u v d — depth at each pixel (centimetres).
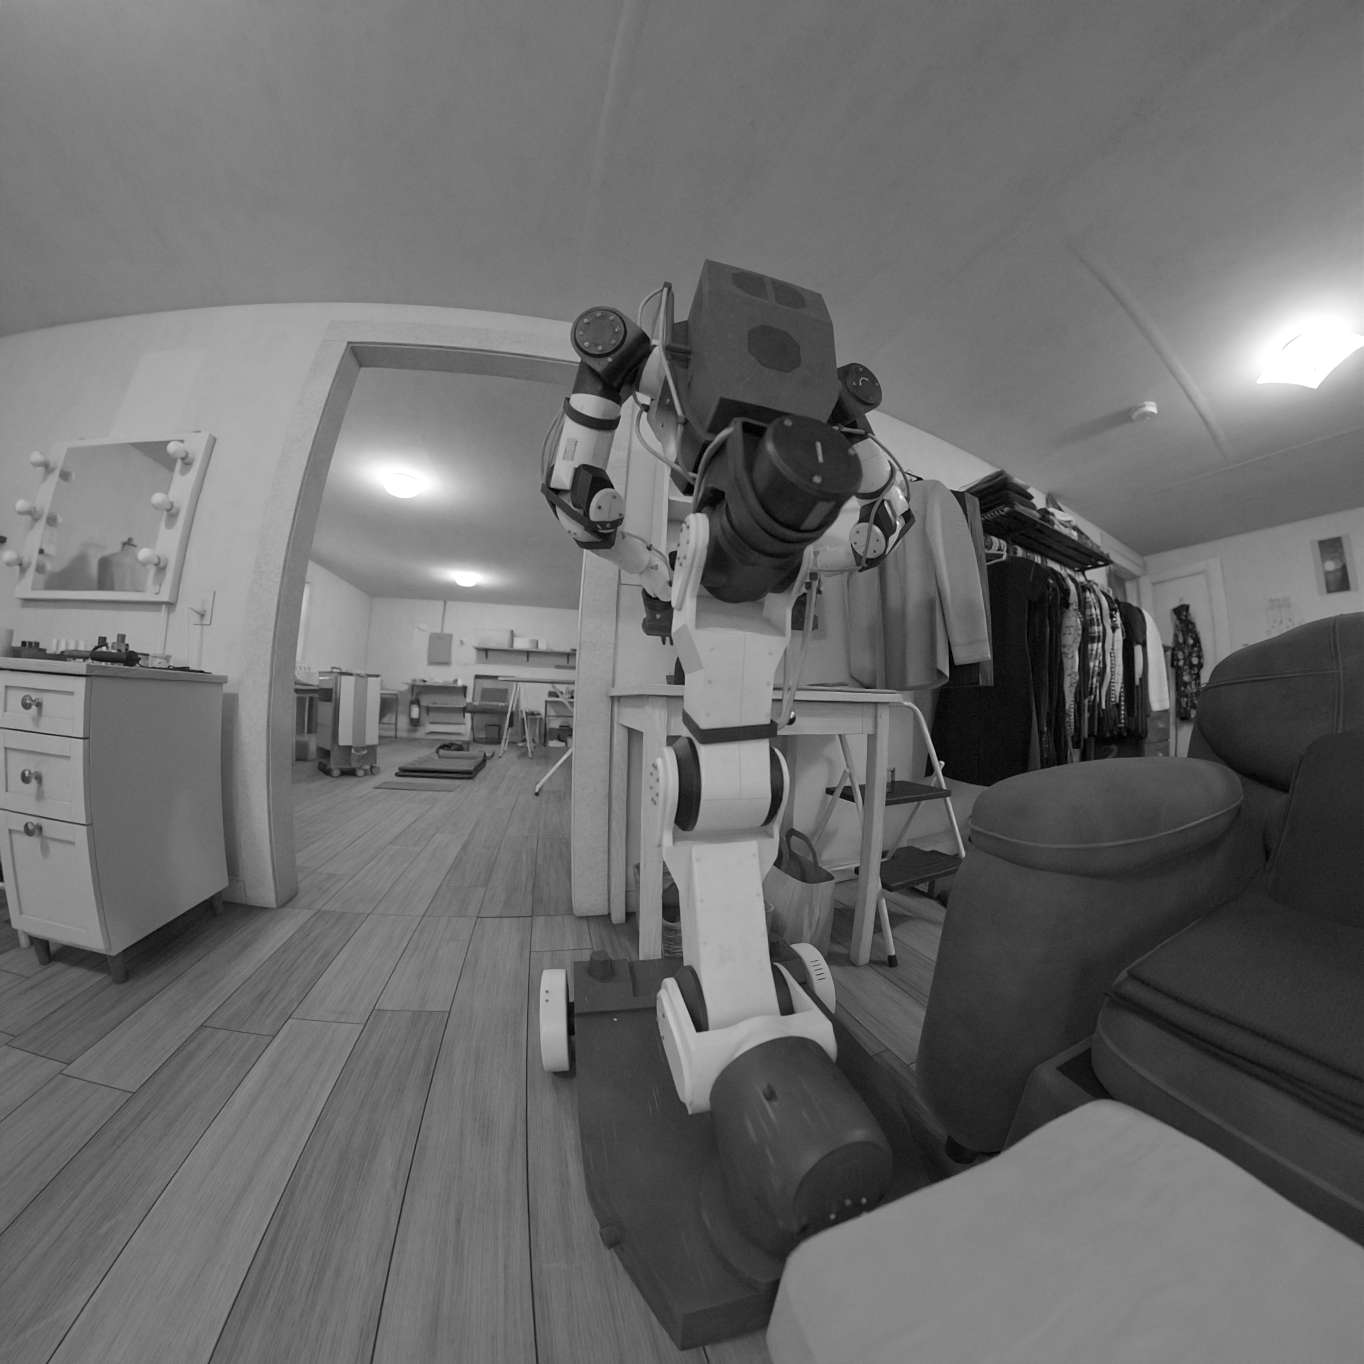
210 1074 38.7
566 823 237.4
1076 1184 12.9
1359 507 129.0
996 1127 34.6
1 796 36.6
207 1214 18.8
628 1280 27.1
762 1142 27.7
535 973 95.3
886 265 106.9
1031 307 108.6
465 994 82.2
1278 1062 12.5
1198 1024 19.4
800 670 58.6
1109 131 44.7
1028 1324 6.4
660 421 65.4
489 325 130.1
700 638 57.5
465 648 641.1
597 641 137.0
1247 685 49.5
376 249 93.3
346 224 81.3
